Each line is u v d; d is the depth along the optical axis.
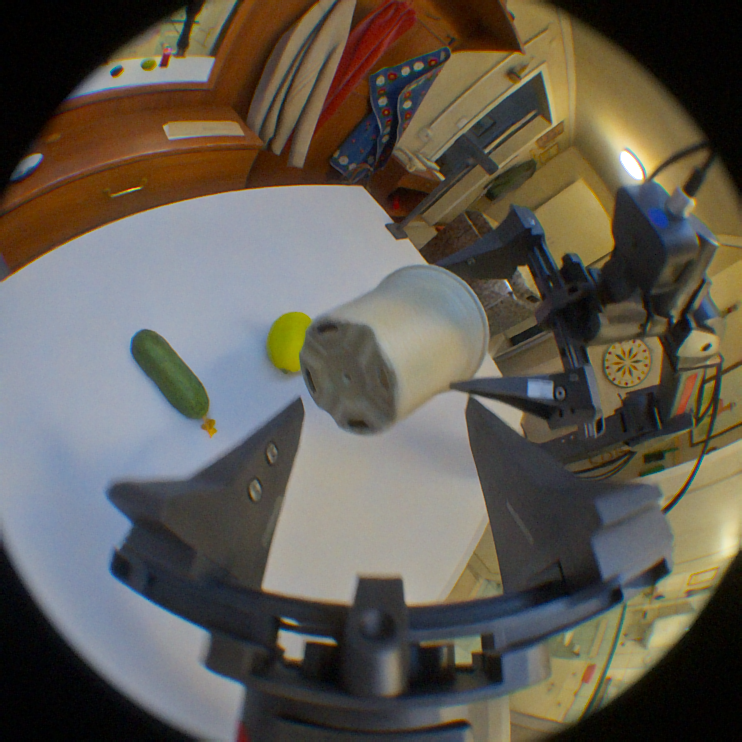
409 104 0.778
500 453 0.080
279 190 0.521
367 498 0.389
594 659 0.937
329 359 0.127
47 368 0.167
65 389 0.183
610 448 0.315
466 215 1.327
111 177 0.282
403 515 0.412
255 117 0.485
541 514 0.055
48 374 0.167
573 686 0.711
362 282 0.557
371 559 0.349
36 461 0.125
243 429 0.324
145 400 0.256
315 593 0.283
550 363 1.321
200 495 0.052
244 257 0.411
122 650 0.087
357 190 0.710
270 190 0.505
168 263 0.323
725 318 0.449
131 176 0.327
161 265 0.315
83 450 0.181
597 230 2.268
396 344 0.106
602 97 0.655
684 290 0.083
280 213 0.496
